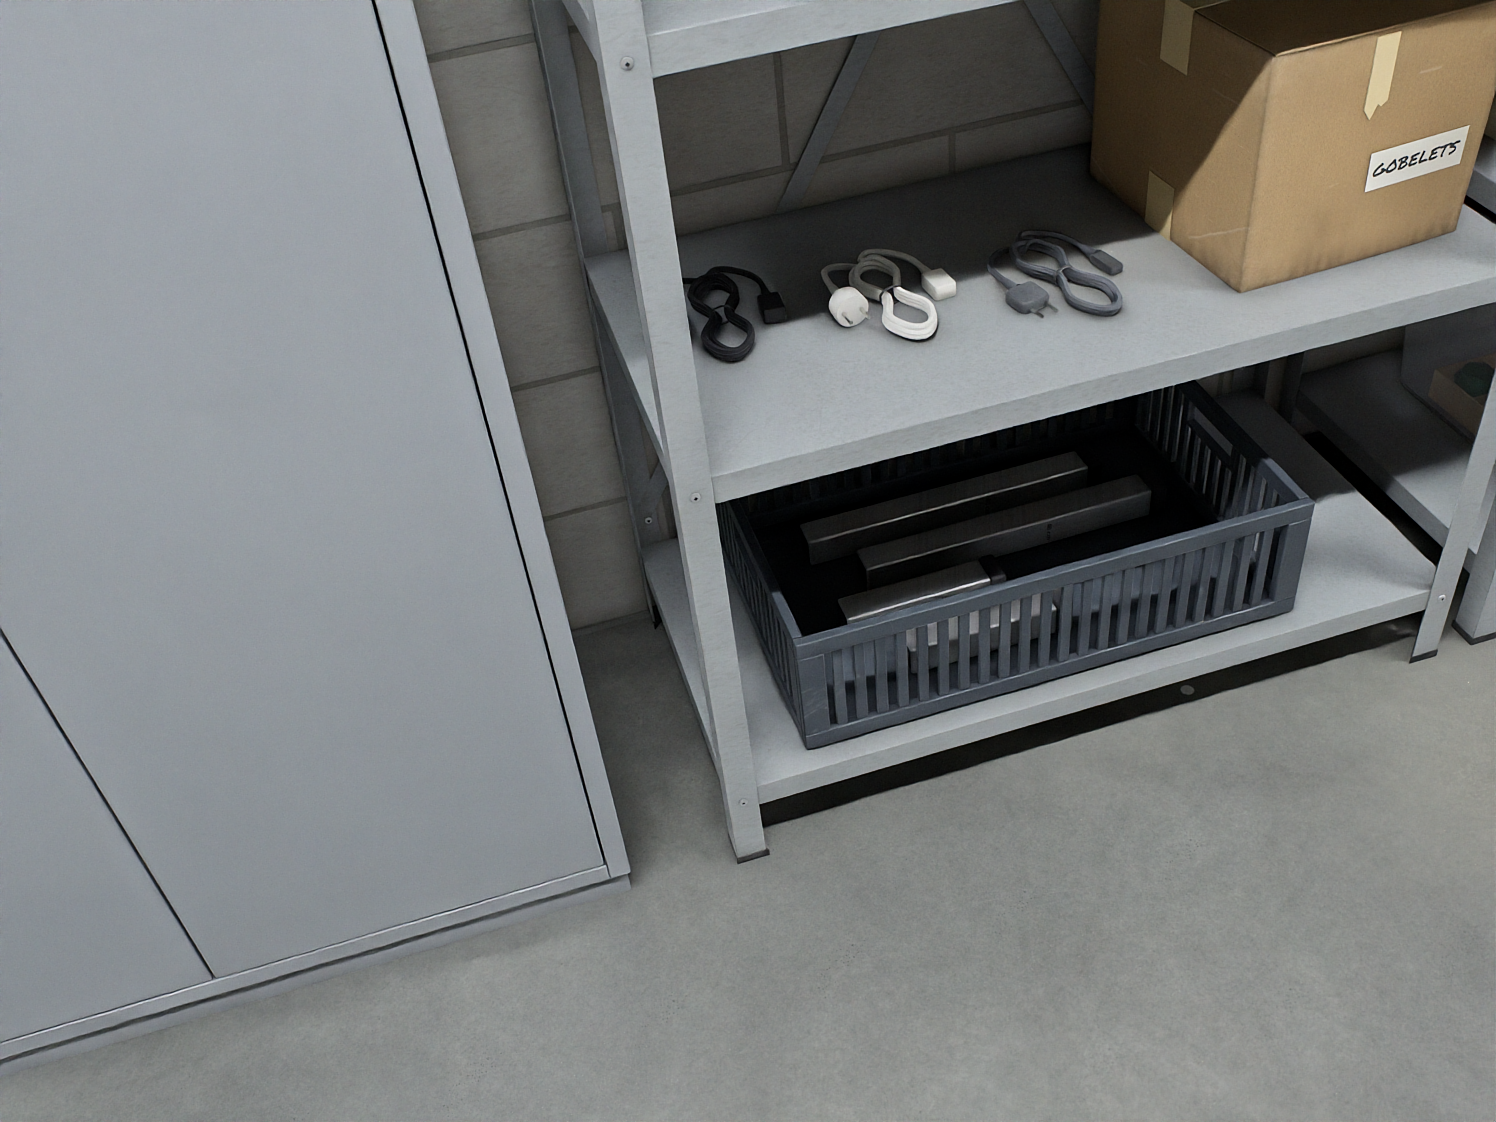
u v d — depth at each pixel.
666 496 1.856
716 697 1.456
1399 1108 1.348
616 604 1.947
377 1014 1.534
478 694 1.363
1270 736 1.698
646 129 1.060
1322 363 2.038
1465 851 1.553
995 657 1.663
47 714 1.238
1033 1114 1.379
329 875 1.459
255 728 1.312
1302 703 1.732
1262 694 1.749
